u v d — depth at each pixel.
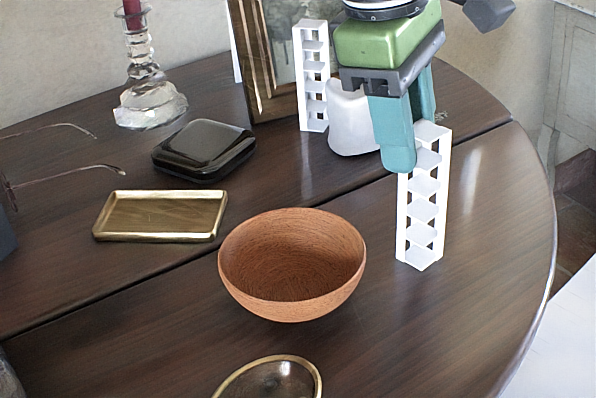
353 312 0.561
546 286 0.566
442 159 0.543
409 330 0.539
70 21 0.917
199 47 1.054
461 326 0.537
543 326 0.739
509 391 0.669
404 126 0.508
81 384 0.513
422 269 0.595
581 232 1.725
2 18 0.858
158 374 0.519
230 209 0.692
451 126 0.797
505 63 1.477
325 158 0.758
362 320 0.552
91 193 0.736
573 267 1.617
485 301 0.557
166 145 0.761
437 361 0.509
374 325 0.547
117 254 0.645
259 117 0.821
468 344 0.520
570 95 1.476
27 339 0.556
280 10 0.801
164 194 0.709
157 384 0.510
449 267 0.596
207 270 0.617
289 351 0.531
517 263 0.592
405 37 0.460
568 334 0.724
